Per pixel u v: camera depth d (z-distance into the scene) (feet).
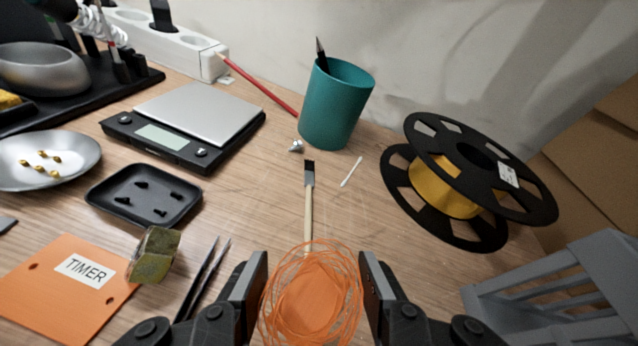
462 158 0.831
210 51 0.987
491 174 0.810
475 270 0.746
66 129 0.651
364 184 0.885
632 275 0.362
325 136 0.907
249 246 0.572
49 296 0.393
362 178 0.908
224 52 1.063
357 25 1.056
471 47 1.016
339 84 0.752
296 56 1.212
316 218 0.698
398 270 0.656
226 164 0.742
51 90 0.648
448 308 0.619
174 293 0.457
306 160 0.867
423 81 1.155
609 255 0.394
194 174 0.676
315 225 0.679
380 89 1.230
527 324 0.641
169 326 0.218
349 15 1.037
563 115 1.116
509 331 0.608
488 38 0.981
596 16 0.864
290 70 1.271
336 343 0.481
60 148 0.587
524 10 0.897
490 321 0.612
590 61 0.957
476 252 0.799
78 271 0.428
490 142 1.058
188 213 0.585
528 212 0.719
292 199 0.722
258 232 0.607
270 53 1.232
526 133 1.214
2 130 0.550
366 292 0.325
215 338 0.205
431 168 0.718
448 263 0.732
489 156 0.924
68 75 0.659
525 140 1.240
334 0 1.012
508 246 0.885
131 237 0.505
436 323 0.244
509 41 0.972
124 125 0.657
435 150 0.810
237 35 1.207
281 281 0.536
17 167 0.524
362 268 0.353
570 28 0.902
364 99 0.826
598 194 0.824
